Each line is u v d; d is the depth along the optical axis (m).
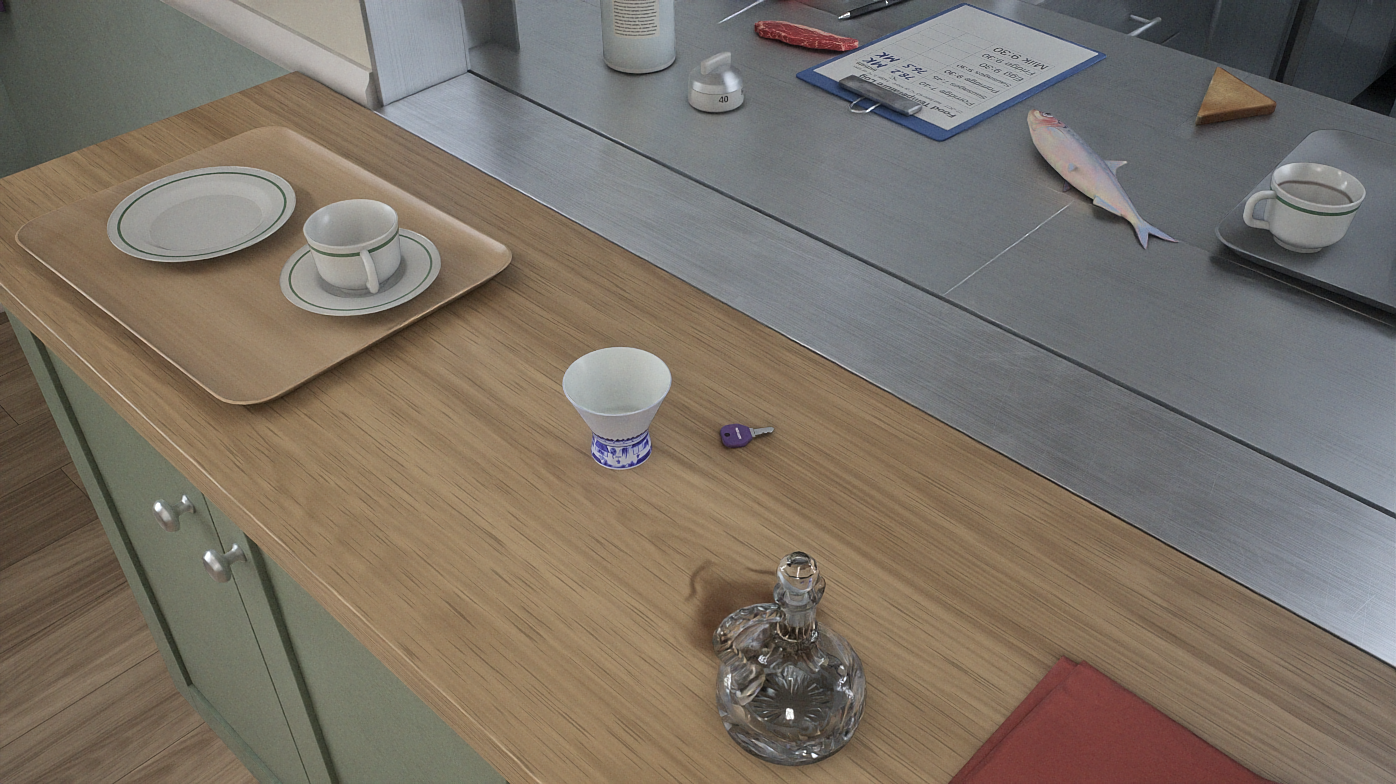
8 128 2.562
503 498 0.949
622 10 1.466
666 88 1.486
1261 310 1.134
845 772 0.763
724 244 1.219
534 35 1.605
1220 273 1.180
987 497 0.948
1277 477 0.962
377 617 0.859
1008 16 1.647
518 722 0.792
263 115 1.436
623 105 1.453
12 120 2.561
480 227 1.248
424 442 0.999
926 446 0.993
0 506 2.247
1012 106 1.448
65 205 1.244
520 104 1.452
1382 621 0.851
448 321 1.125
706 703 0.803
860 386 1.052
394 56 1.432
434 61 1.476
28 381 2.524
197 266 1.188
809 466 0.975
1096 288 1.162
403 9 1.412
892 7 1.672
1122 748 0.770
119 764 1.831
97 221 1.251
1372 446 0.991
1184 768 0.759
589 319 1.127
